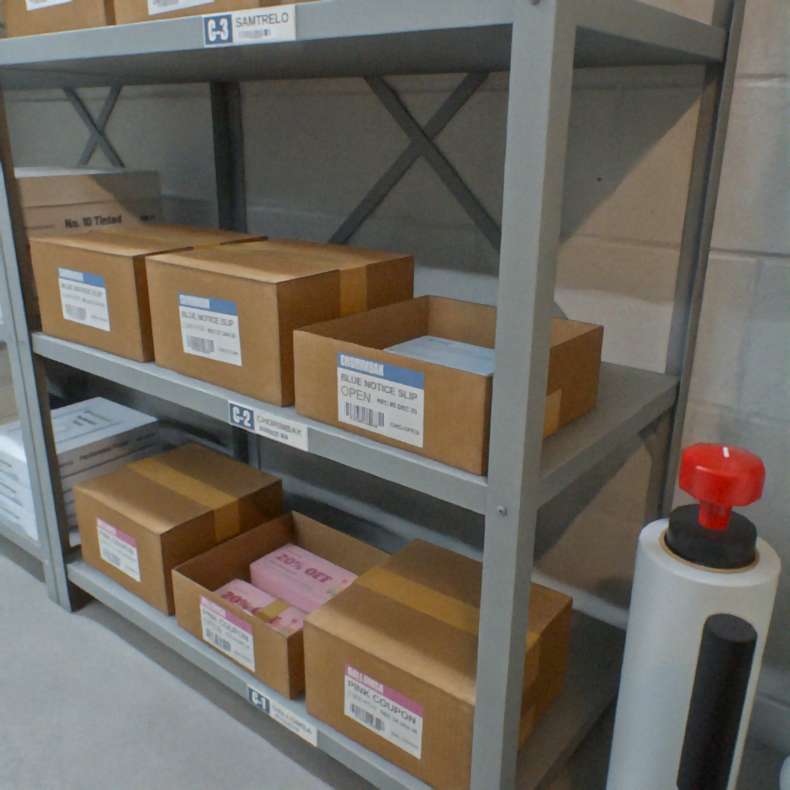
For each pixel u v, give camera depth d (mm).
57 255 1105
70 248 1080
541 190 587
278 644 1004
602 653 1121
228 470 1354
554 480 743
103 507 1238
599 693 1042
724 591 614
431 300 1015
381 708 904
